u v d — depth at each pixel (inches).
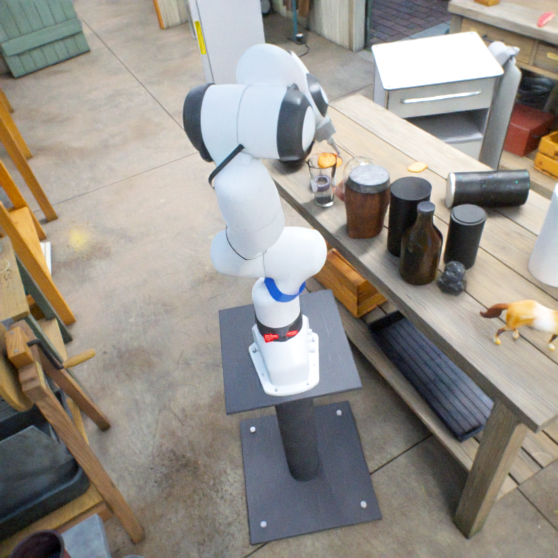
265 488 69.96
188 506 70.01
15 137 140.98
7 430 66.93
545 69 87.41
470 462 61.33
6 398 47.35
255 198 31.70
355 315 79.01
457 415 65.59
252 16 130.54
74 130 155.82
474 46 83.68
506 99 83.39
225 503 69.71
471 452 62.16
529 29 86.26
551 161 97.43
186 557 65.59
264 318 45.65
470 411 65.78
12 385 49.63
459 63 80.12
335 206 60.49
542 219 54.53
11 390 48.64
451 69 79.04
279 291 42.54
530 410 39.33
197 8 127.33
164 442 77.29
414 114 81.08
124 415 81.55
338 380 47.72
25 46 185.64
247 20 130.92
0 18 177.65
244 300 96.65
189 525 68.28
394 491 68.29
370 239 55.51
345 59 170.55
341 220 58.47
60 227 120.61
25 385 49.64
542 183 98.33
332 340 51.17
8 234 81.16
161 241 112.61
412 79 78.39
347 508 66.91
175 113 156.96
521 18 88.49
